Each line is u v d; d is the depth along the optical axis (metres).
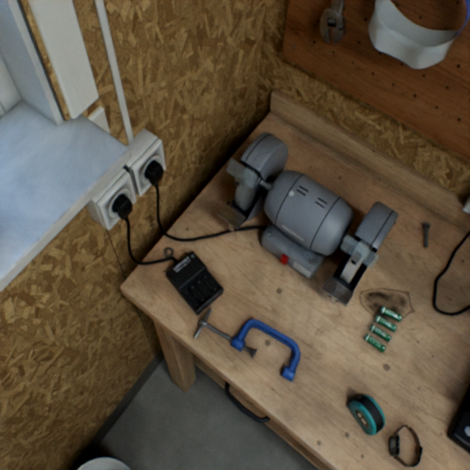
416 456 0.913
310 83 1.176
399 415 0.953
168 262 1.107
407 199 1.190
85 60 0.698
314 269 1.045
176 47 0.890
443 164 1.081
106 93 0.788
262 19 1.127
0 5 0.580
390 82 0.992
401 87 0.983
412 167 1.147
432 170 1.113
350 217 0.967
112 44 0.733
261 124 1.301
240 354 1.009
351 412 0.955
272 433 1.788
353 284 1.045
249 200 1.066
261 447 1.766
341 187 1.206
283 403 0.963
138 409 1.826
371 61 0.987
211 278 1.078
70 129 0.735
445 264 1.108
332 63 1.055
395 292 1.075
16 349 0.956
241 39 1.090
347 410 0.957
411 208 1.178
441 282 1.087
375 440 0.932
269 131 1.289
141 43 0.799
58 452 1.452
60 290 0.983
